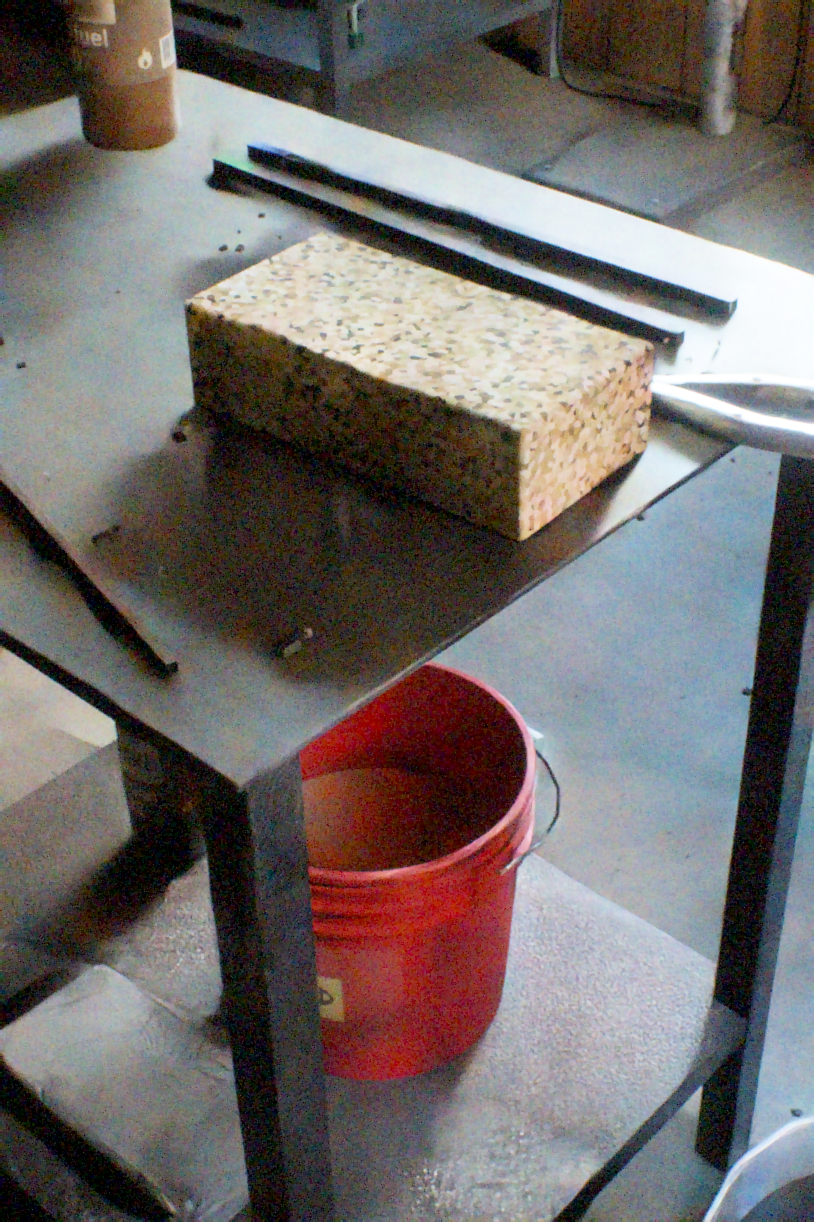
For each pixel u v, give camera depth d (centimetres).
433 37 336.0
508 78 368.5
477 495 84.5
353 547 84.6
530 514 83.8
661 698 201.1
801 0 324.8
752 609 214.6
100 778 162.1
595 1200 147.4
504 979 138.6
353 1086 133.0
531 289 106.2
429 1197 124.9
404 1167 127.0
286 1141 89.6
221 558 84.0
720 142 323.9
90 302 106.7
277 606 80.8
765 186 319.5
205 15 346.5
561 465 84.4
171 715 74.6
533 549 84.1
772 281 107.0
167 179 122.0
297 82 369.3
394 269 94.8
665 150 321.3
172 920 147.3
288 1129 89.3
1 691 204.8
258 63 332.6
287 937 81.9
